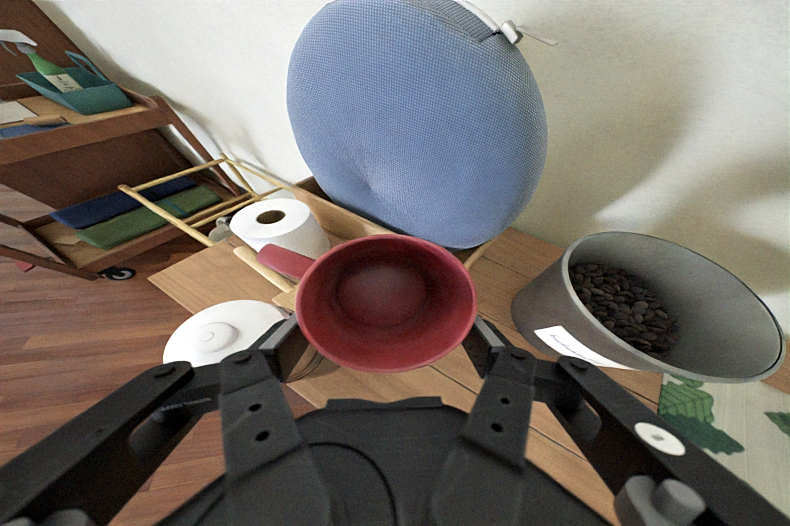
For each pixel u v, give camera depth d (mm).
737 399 326
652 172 319
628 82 264
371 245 118
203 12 492
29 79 863
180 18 540
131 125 829
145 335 1034
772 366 205
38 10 861
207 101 780
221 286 372
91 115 861
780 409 324
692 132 270
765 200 284
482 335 97
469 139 189
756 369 200
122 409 54
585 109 302
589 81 280
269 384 59
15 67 899
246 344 126
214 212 1261
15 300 1080
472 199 236
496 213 247
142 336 1030
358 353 112
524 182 217
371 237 102
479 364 96
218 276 382
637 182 337
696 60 230
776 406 326
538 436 286
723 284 264
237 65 568
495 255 457
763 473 280
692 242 363
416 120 193
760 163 262
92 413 53
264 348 83
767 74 216
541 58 285
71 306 1084
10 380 899
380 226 349
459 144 195
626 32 238
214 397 70
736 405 321
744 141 255
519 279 426
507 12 269
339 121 237
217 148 1074
